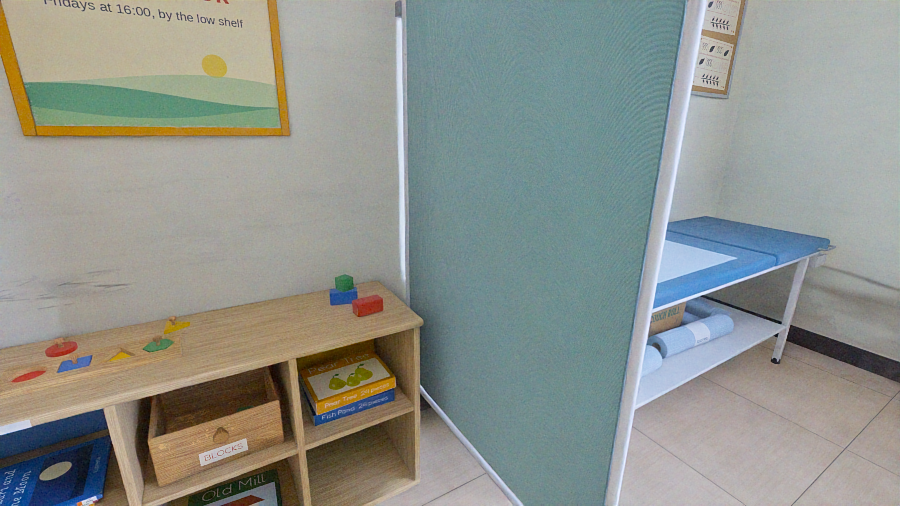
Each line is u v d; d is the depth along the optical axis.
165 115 0.997
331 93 1.192
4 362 0.886
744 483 1.373
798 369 2.047
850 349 2.092
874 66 1.889
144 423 1.021
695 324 1.808
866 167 1.957
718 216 2.555
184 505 1.184
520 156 0.856
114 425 0.807
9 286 0.934
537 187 0.825
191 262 1.114
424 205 1.265
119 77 0.935
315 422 1.111
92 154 0.951
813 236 1.983
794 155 2.188
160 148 1.014
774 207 2.297
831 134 2.049
